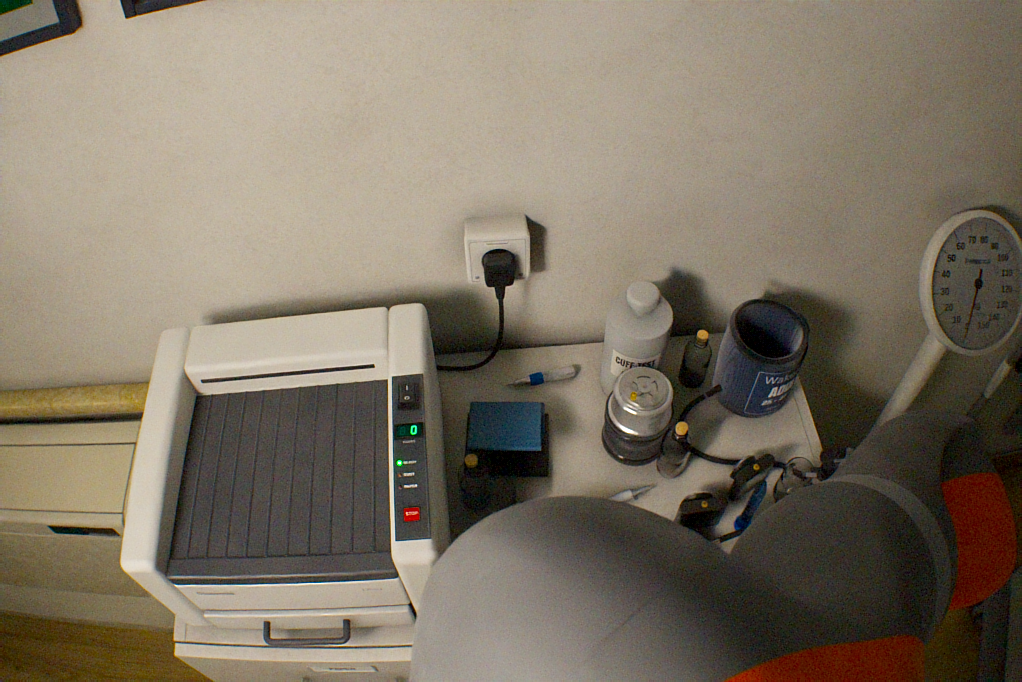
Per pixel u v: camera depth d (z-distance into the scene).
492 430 0.943
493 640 0.252
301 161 0.838
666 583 0.244
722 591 0.243
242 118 0.781
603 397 1.059
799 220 0.974
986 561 0.450
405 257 0.975
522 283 1.032
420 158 0.854
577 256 1.000
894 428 0.492
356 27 0.712
